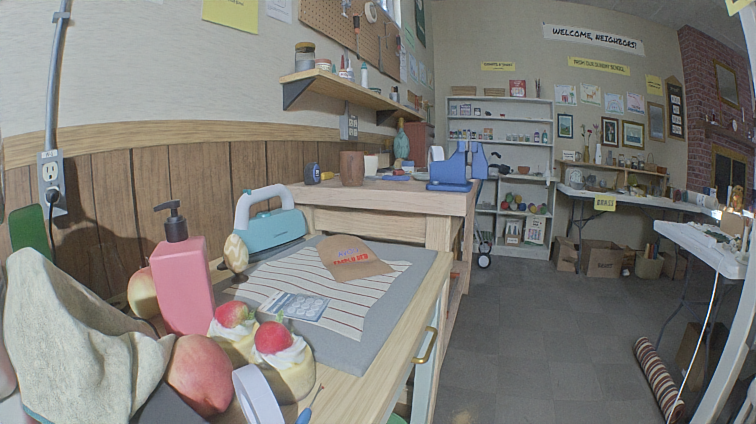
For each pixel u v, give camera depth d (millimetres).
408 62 2218
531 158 2881
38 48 209
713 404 269
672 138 1899
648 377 822
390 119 1897
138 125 477
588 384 1014
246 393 191
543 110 2712
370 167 1182
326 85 982
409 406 1049
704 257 521
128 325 205
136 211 498
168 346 200
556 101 2621
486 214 3234
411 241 903
